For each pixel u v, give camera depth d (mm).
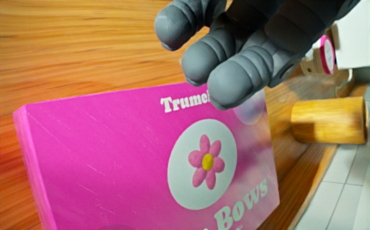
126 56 209
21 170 148
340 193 361
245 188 202
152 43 230
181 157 151
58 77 168
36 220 152
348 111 388
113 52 200
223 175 182
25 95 152
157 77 232
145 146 132
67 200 102
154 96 138
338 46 717
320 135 428
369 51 660
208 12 81
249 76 61
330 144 508
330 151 476
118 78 202
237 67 61
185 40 82
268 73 63
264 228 311
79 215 105
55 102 101
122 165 122
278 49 64
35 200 144
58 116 101
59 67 169
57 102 101
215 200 173
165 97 144
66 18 173
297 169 442
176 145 149
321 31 60
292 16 60
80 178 106
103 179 114
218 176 177
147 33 227
